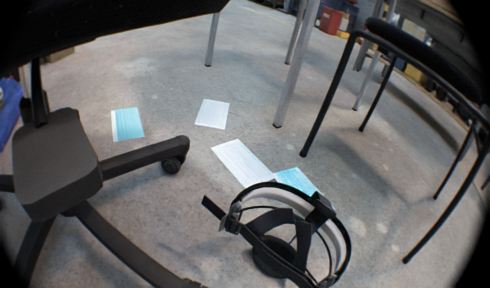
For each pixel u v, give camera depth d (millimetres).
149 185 534
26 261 205
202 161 633
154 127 705
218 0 145
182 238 449
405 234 535
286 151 734
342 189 646
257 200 565
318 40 2606
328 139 839
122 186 512
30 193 60
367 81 998
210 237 464
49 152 78
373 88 1557
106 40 1360
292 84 721
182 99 861
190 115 789
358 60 1756
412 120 1284
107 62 1049
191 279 383
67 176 72
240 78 1106
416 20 1271
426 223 577
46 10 56
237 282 396
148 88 887
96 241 387
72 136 88
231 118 819
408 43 373
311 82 1274
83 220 301
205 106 844
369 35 447
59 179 70
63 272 305
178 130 715
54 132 87
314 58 1758
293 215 311
